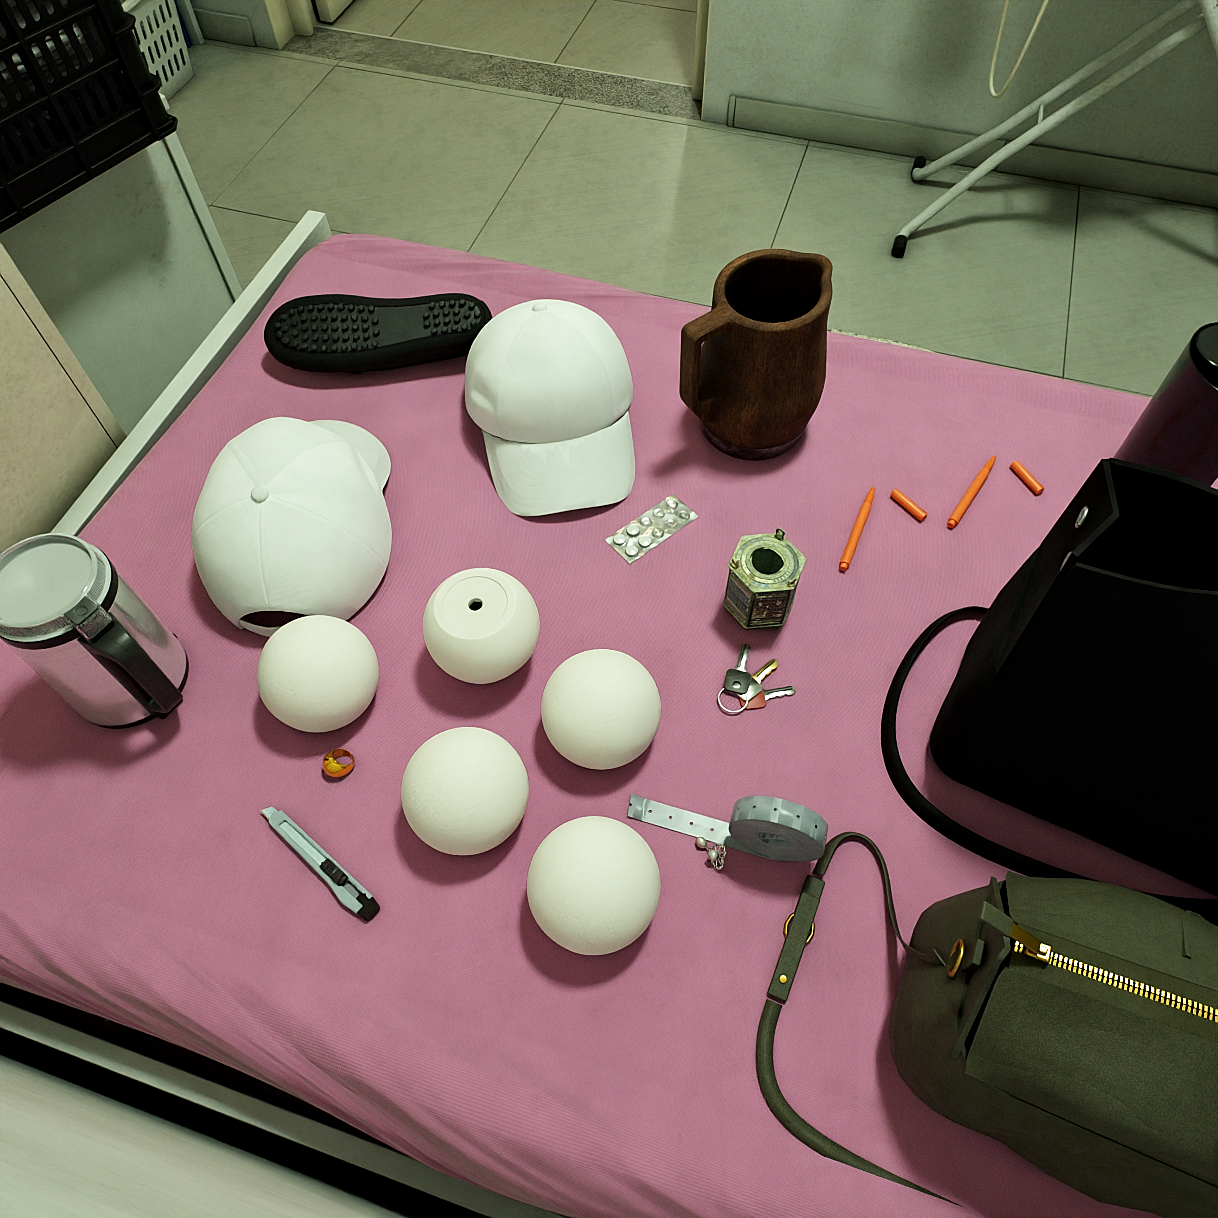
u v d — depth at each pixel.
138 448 0.996
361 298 1.000
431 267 1.130
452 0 2.510
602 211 2.008
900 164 2.091
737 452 0.955
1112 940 0.536
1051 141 1.994
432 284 1.118
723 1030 0.675
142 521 0.928
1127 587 0.556
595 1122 0.632
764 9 1.955
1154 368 1.739
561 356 0.882
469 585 0.782
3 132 1.002
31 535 0.929
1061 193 2.029
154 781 0.781
